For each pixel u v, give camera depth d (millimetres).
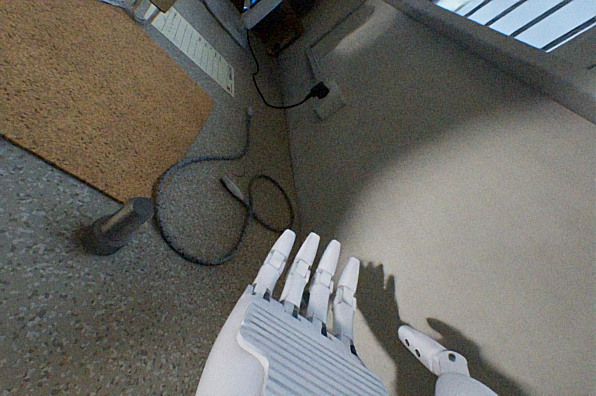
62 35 268
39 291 163
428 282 337
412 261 363
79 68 265
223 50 659
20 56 221
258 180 475
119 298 198
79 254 190
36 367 147
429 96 500
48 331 158
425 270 347
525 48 377
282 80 1055
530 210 307
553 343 243
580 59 379
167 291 232
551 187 305
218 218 335
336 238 469
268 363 80
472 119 416
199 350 230
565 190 295
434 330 307
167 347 209
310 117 754
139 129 292
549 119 344
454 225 352
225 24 748
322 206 534
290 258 434
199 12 649
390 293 360
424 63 558
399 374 307
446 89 482
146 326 204
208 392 72
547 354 242
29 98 211
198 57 517
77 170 214
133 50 352
